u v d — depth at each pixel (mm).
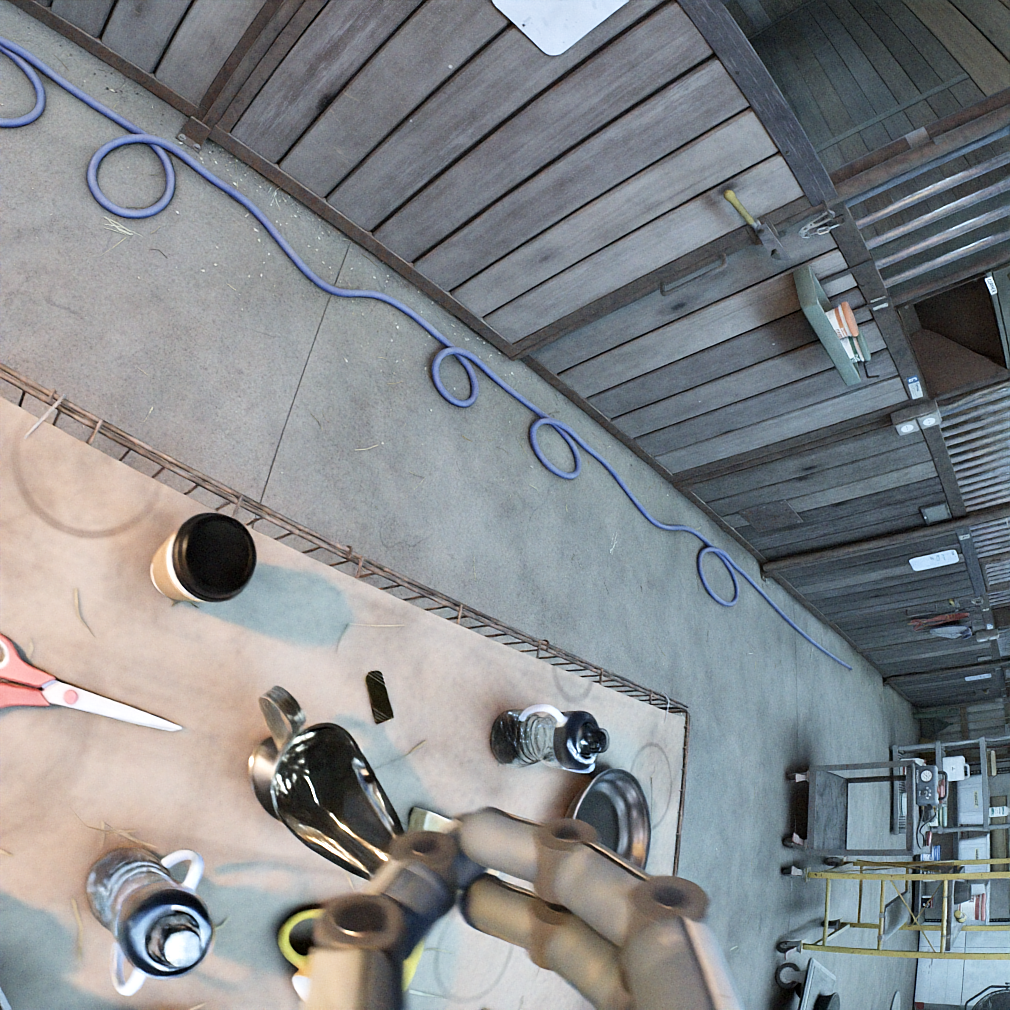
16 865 357
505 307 2013
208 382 1445
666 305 1937
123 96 1455
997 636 3870
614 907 115
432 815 583
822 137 2951
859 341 1708
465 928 596
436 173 1602
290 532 648
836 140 2857
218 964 427
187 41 1375
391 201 1706
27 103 1259
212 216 1567
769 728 3082
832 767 2931
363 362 1795
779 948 2621
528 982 627
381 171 1619
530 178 1573
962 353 1897
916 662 4899
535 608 2009
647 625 2445
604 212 1610
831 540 3105
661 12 1106
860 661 4819
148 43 1383
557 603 2092
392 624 651
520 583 1992
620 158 1451
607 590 2310
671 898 110
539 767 737
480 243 1791
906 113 2532
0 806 365
